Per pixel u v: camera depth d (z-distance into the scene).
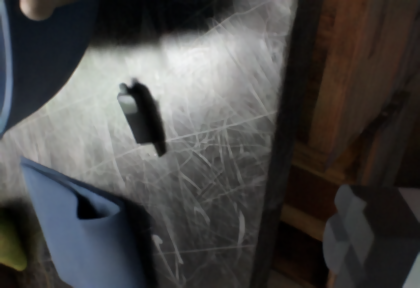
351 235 0.093
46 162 0.473
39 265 0.589
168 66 0.324
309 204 1.042
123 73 0.353
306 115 0.630
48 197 0.485
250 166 0.320
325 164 0.637
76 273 0.520
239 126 0.311
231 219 0.353
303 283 1.066
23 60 0.242
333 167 0.903
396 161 1.005
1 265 0.638
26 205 0.540
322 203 1.047
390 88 0.766
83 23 0.273
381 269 0.085
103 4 0.335
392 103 0.890
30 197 0.525
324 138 0.621
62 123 0.428
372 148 0.839
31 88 0.263
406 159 1.243
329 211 1.028
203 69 0.308
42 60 0.255
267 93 0.287
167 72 0.327
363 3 0.520
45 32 0.246
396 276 0.086
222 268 0.383
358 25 0.533
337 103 0.589
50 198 0.483
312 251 1.132
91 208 0.446
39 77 0.263
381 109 0.772
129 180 0.406
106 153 0.408
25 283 0.641
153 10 0.311
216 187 0.348
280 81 0.279
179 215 0.387
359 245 0.087
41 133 0.455
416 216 0.088
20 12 0.227
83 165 0.437
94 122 0.399
